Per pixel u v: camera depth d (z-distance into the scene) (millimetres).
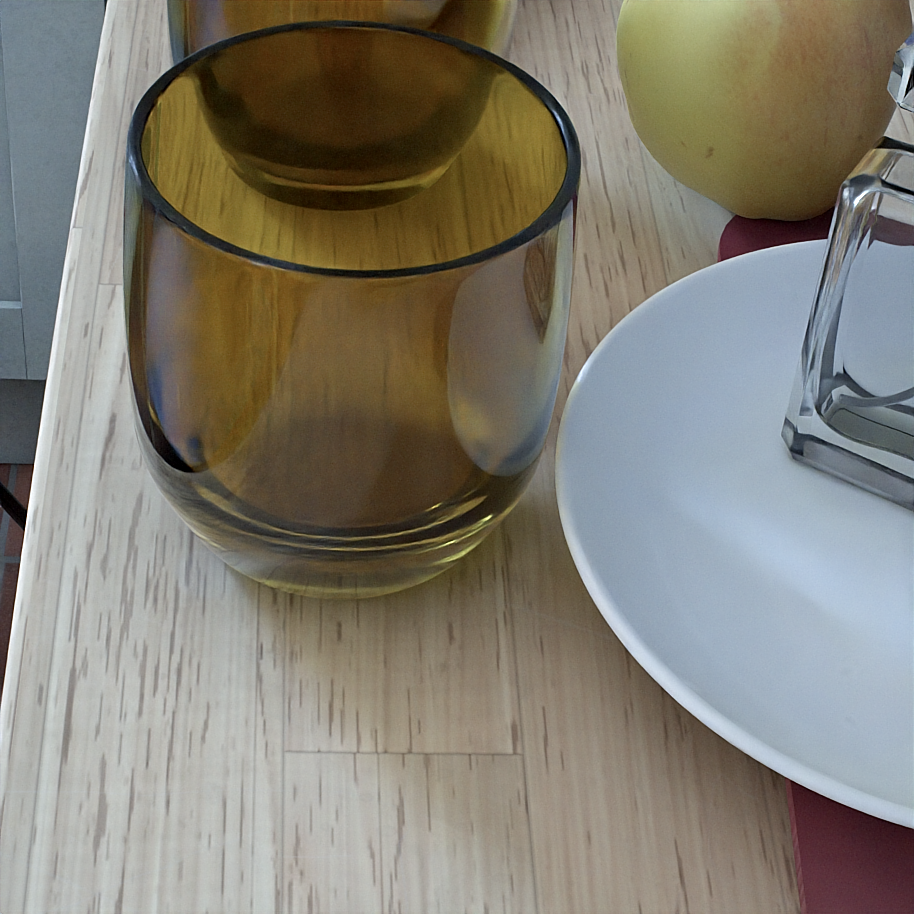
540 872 345
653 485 398
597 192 488
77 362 430
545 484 414
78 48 1360
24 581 384
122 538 394
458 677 375
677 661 357
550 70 526
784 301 435
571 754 364
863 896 341
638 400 409
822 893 341
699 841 352
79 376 427
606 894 343
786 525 394
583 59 531
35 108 1391
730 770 364
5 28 1346
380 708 368
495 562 397
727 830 354
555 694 374
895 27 441
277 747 360
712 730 370
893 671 369
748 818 356
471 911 338
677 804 358
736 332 429
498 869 345
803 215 465
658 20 445
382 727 365
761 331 431
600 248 472
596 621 388
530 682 376
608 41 538
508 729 367
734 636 372
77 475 405
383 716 367
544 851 348
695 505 396
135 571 388
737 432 412
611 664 380
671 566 383
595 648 383
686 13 440
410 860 345
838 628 375
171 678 369
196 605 383
